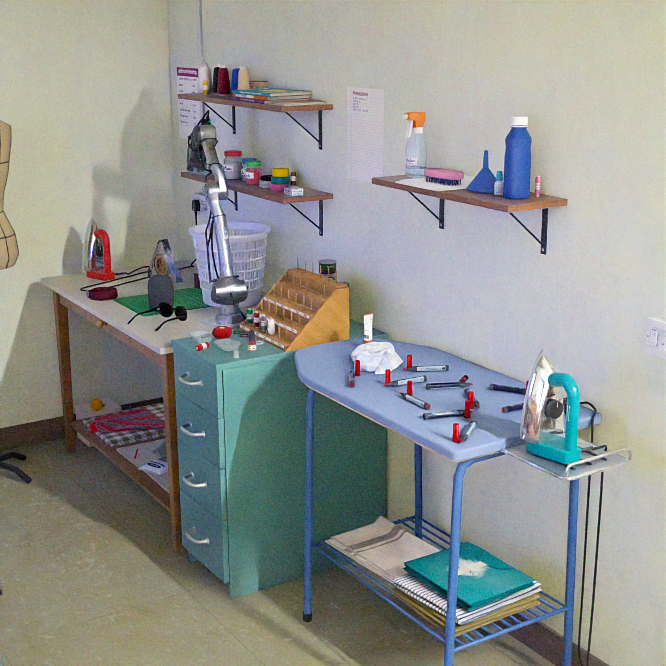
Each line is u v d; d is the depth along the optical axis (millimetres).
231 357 3364
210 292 4053
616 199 2703
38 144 4530
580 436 2935
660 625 2787
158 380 5069
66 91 4542
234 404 3361
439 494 3525
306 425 3233
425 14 3225
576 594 3040
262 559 3549
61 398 4836
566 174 2836
